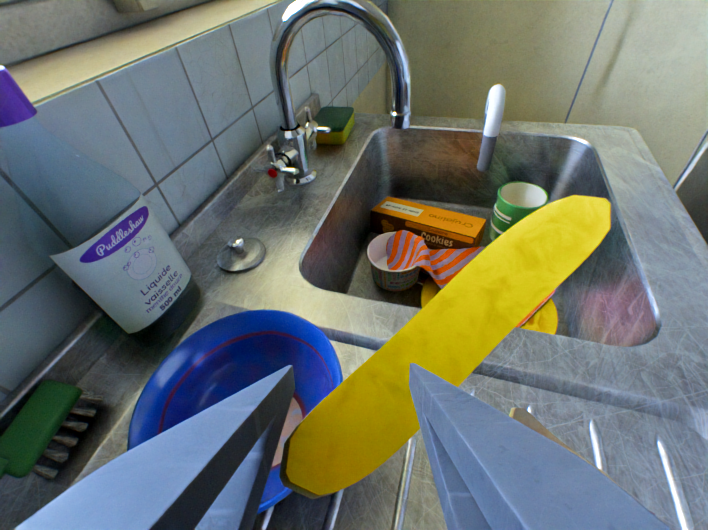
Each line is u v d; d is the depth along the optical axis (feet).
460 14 3.581
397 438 0.365
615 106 3.759
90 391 0.994
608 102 3.751
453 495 0.269
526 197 2.017
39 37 1.184
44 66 1.095
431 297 1.755
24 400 0.881
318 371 0.894
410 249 1.888
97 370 1.042
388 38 1.173
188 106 1.292
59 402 0.839
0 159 0.789
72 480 0.831
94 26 1.346
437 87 4.147
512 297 0.425
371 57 3.425
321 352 0.846
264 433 0.317
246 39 1.551
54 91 0.893
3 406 0.852
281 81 1.399
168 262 1.031
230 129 1.544
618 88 3.637
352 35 2.821
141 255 0.933
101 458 0.870
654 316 1.056
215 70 1.397
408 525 0.742
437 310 0.436
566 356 0.970
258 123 1.745
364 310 1.133
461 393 0.295
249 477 0.285
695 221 3.335
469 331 0.423
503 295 0.428
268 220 1.520
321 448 0.334
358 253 2.061
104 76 0.987
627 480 0.772
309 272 1.419
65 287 0.971
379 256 1.993
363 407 0.373
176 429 0.245
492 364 0.969
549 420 0.872
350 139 2.032
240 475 0.286
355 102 3.226
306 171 1.684
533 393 0.923
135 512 0.169
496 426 0.240
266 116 1.804
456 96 4.157
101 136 1.000
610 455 0.809
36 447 0.786
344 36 2.659
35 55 1.182
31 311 0.899
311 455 0.326
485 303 0.431
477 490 0.208
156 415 0.763
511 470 0.194
